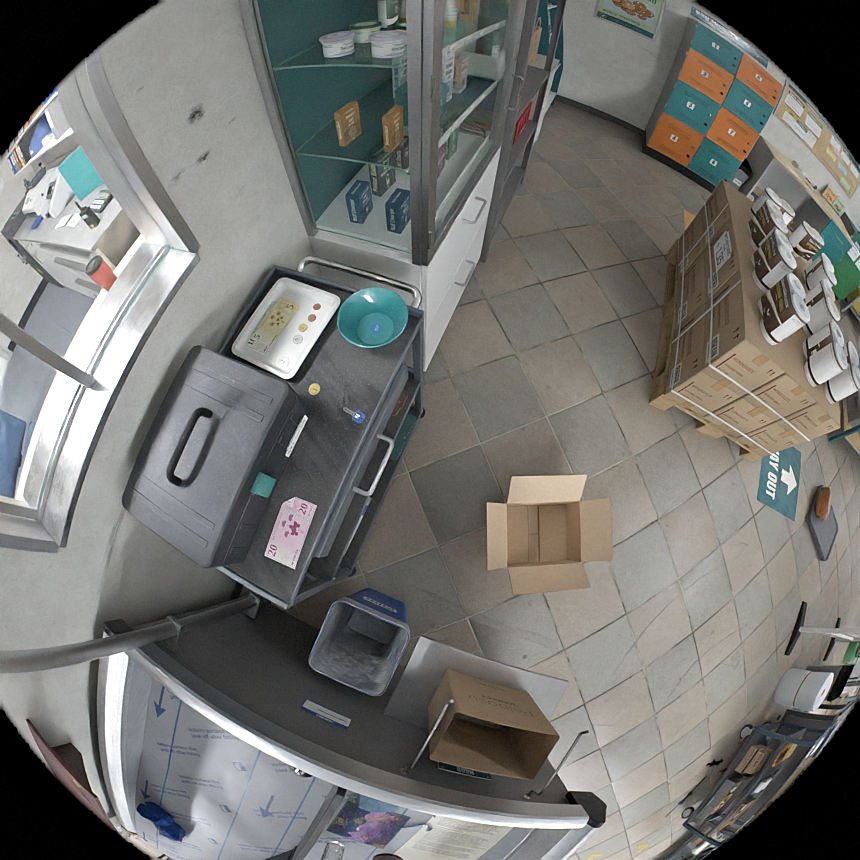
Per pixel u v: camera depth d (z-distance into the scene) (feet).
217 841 1.586
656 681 4.514
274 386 2.150
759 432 4.557
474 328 5.951
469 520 5.210
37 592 1.318
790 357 3.304
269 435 2.118
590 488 5.334
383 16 1.520
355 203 2.934
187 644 2.575
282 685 2.799
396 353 2.741
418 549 5.103
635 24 4.011
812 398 3.194
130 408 2.049
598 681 4.571
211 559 1.892
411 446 5.461
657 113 6.392
